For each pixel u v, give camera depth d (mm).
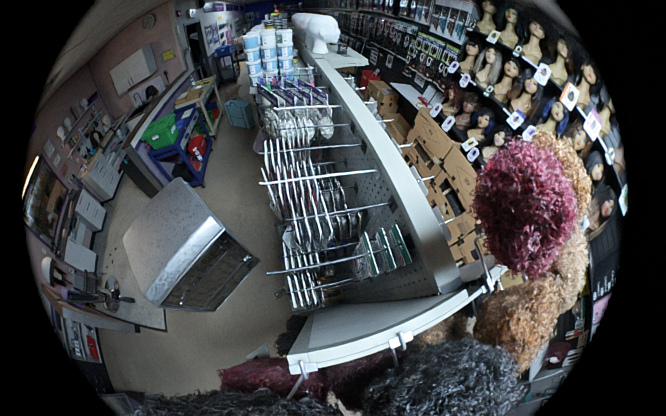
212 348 1177
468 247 1525
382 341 173
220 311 1414
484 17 661
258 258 1645
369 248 345
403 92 2224
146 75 1666
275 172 474
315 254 541
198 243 886
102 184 1605
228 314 1411
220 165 2420
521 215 107
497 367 58
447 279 283
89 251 1106
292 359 158
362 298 805
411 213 360
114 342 697
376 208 528
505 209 135
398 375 130
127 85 1550
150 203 950
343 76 4147
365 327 241
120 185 2126
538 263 90
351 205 762
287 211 475
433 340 211
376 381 135
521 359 66
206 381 931
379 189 484
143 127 1319
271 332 1369
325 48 957
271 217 2026
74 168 979
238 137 2765
